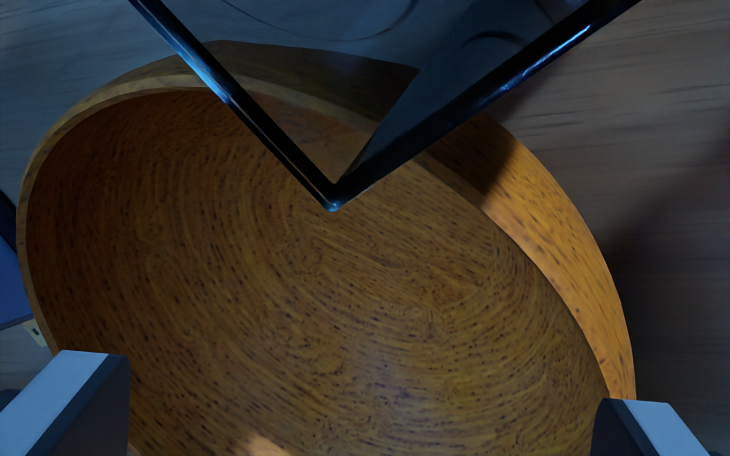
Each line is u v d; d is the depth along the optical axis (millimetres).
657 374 231
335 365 246
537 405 217
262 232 237
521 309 218
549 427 213
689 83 187
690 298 215
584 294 158
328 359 246
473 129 162
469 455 230
